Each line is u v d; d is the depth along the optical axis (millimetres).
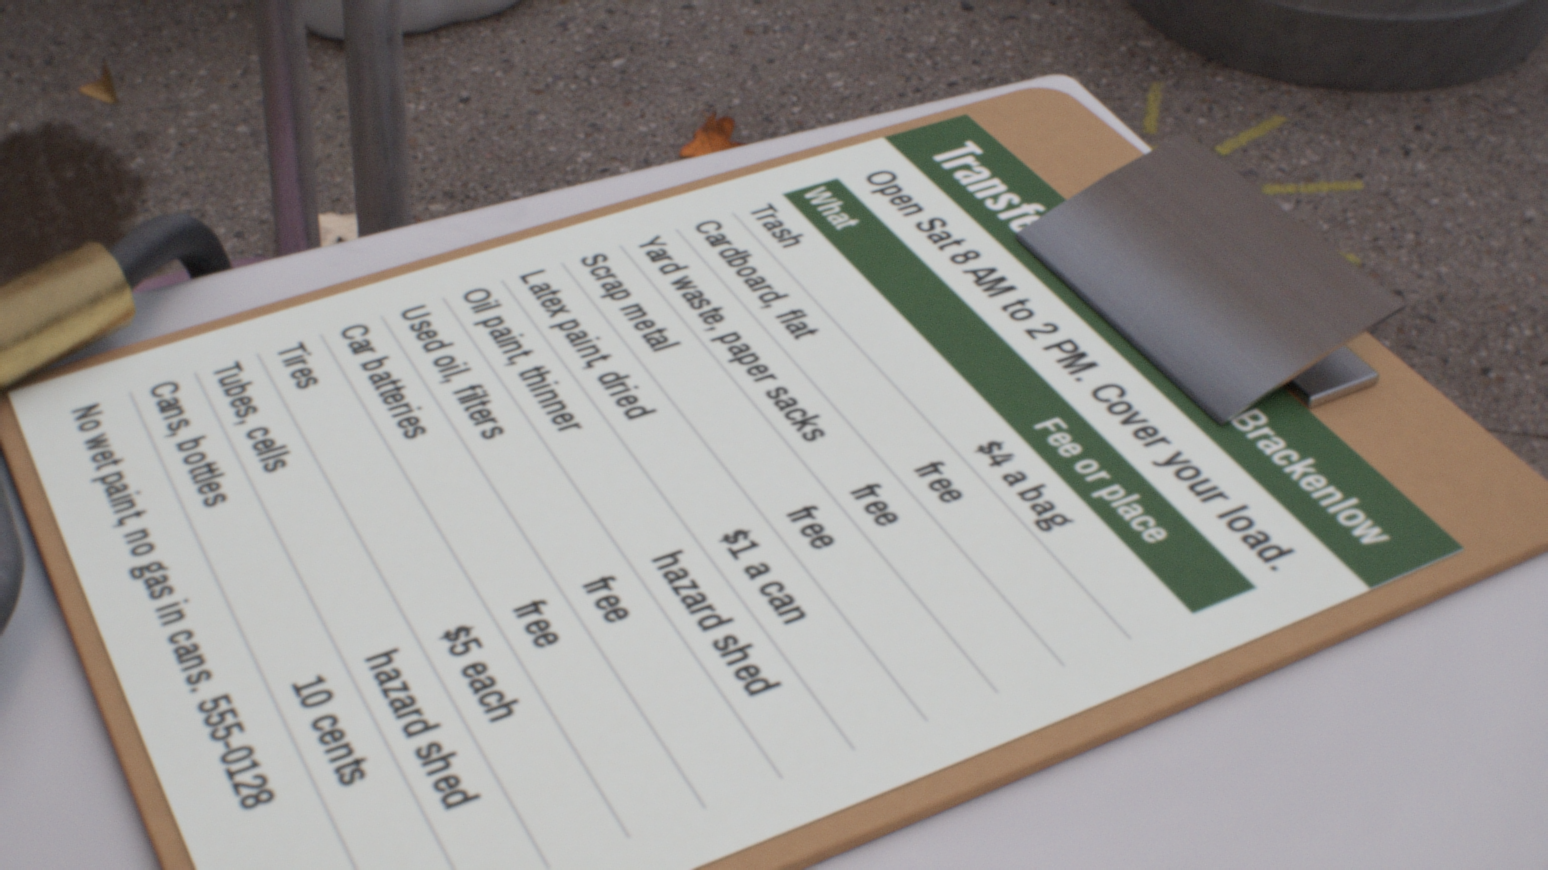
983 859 426
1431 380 1763
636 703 454
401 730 448
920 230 591
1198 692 456
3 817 436
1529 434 1708
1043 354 547
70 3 2314
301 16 980
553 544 493
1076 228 580
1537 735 449
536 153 2050
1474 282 1872
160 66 2198
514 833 426
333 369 545
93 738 453
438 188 2005
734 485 508
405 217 849
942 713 451
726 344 551
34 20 2286
